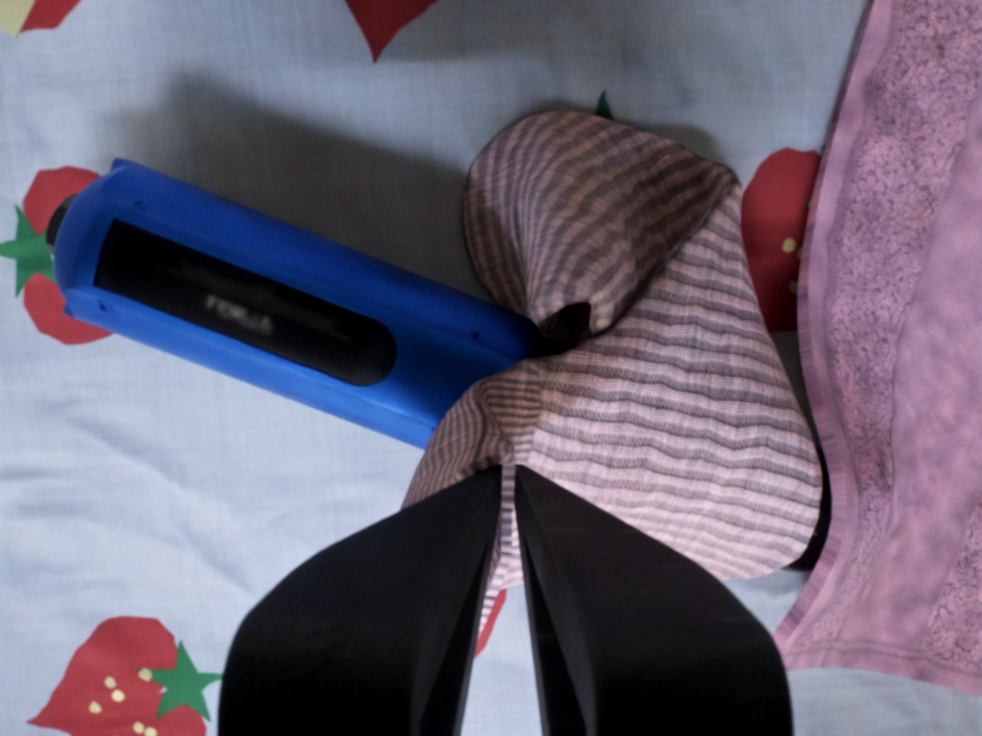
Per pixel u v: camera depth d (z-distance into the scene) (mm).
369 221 197
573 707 102
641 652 68
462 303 169
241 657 68
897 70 187
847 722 219
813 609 170
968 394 200
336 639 69
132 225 154
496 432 147
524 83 192
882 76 188
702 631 71
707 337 164
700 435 162
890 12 185
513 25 189
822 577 168
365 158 195
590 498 166
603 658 68
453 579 87
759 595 213
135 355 203
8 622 215
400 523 102
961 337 197
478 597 117
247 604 214
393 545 93
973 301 196
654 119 193
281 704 67
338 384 159
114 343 203
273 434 206
